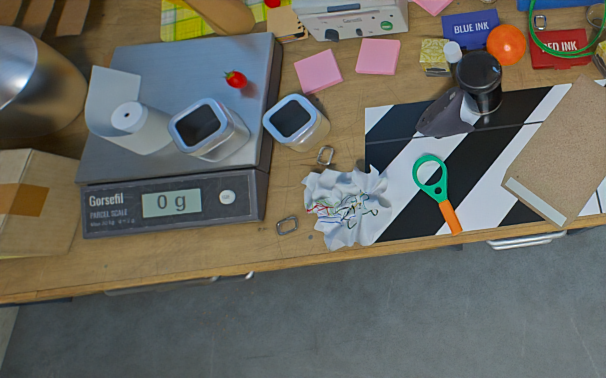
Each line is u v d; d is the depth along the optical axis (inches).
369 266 55.13
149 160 21.91
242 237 22.22
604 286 53.56
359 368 50.43
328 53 26.30
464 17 26.95
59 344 52.14
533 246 55.73
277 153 24.10
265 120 22.74
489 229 22.13
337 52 26.80
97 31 27.83
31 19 26.00
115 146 22.26
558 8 27.85
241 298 53.87
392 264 55.18
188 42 24.86
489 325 52.02
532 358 50.48
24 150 20.69
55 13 28.50
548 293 53.36
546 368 50.02
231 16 25.55
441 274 54.55
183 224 21.63
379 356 50.90
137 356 51.43
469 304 53.03
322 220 21.52
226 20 25.22
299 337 51.92
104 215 21.57
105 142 22.37
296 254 21.82
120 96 22.52
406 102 25.26
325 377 50.12
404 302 53.29
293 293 53.99
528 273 54.38
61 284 21.45
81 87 24.80
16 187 19.92
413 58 26.50
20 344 52.22
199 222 21.65
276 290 54.17
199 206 21.66
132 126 20.35
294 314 52.98
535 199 22.61
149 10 28.45
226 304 53.62
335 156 23.96
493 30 24.16
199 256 21.87
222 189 21.76
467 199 22.72
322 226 22.27
